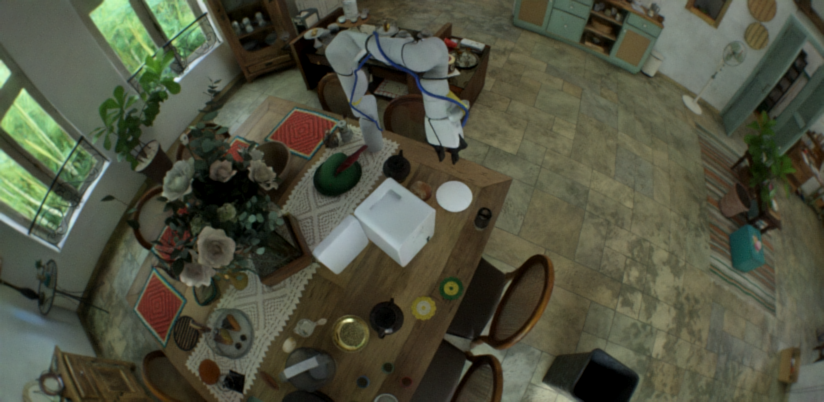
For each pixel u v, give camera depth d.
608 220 2.051
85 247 1.799
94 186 1.777
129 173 2.177
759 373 1.174
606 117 2.556
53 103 1.053
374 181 1.368
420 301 1.113
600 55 3.032
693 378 1.380
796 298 1.358
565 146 2.386
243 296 1.140
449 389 1.227
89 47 1.178
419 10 3.602
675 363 1.476
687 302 1.675
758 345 1.313
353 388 0.972
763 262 1.414
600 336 1.668
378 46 0.657
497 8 3.630
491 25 3.359
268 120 1.609
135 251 2.096
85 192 1.754
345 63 0.780
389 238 0.967
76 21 0.911
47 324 1.116
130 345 1.675
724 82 2.266
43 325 1.050
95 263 1.956
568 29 2.942
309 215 1.302
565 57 3.030
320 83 1.603
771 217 1.442
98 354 1.557
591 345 1.649
